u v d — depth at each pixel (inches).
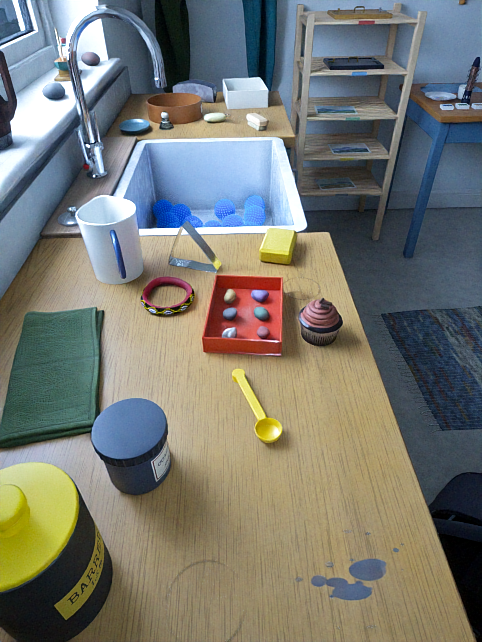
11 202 32.27
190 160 54.93
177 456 20.49
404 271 94.10
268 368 24.67
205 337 24.95
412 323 80.96
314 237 35.63
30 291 30.50
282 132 55.65
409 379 70.82
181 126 58.02
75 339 26.15
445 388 69.06
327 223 110.69
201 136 54.87
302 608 15.74
